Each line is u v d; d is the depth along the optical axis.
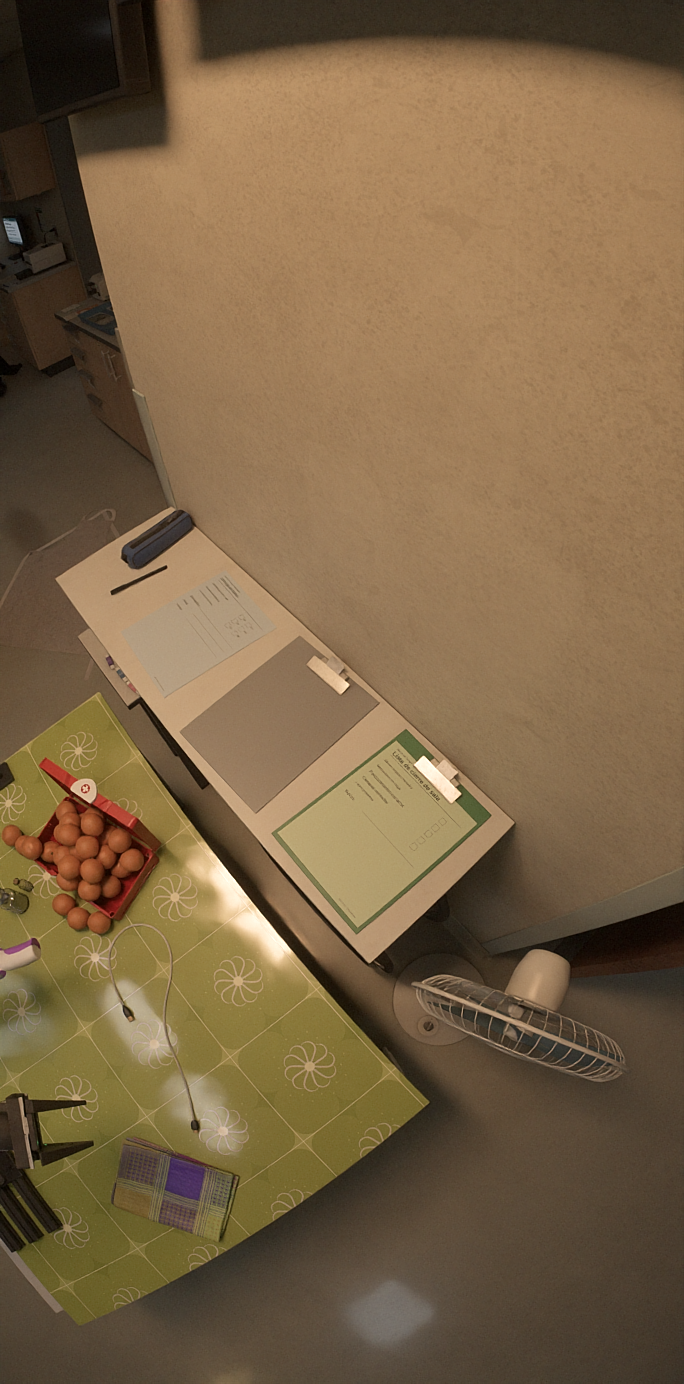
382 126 0.300
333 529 0.822
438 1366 1.024
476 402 0.464
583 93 0.190
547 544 0.516
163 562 1.259
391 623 0.871
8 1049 0.924
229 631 1.158
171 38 0.306
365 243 0.413
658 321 0.287
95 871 1.018
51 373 3.750
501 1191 1.386
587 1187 1.367
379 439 0.605
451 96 0.245
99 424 3.328
